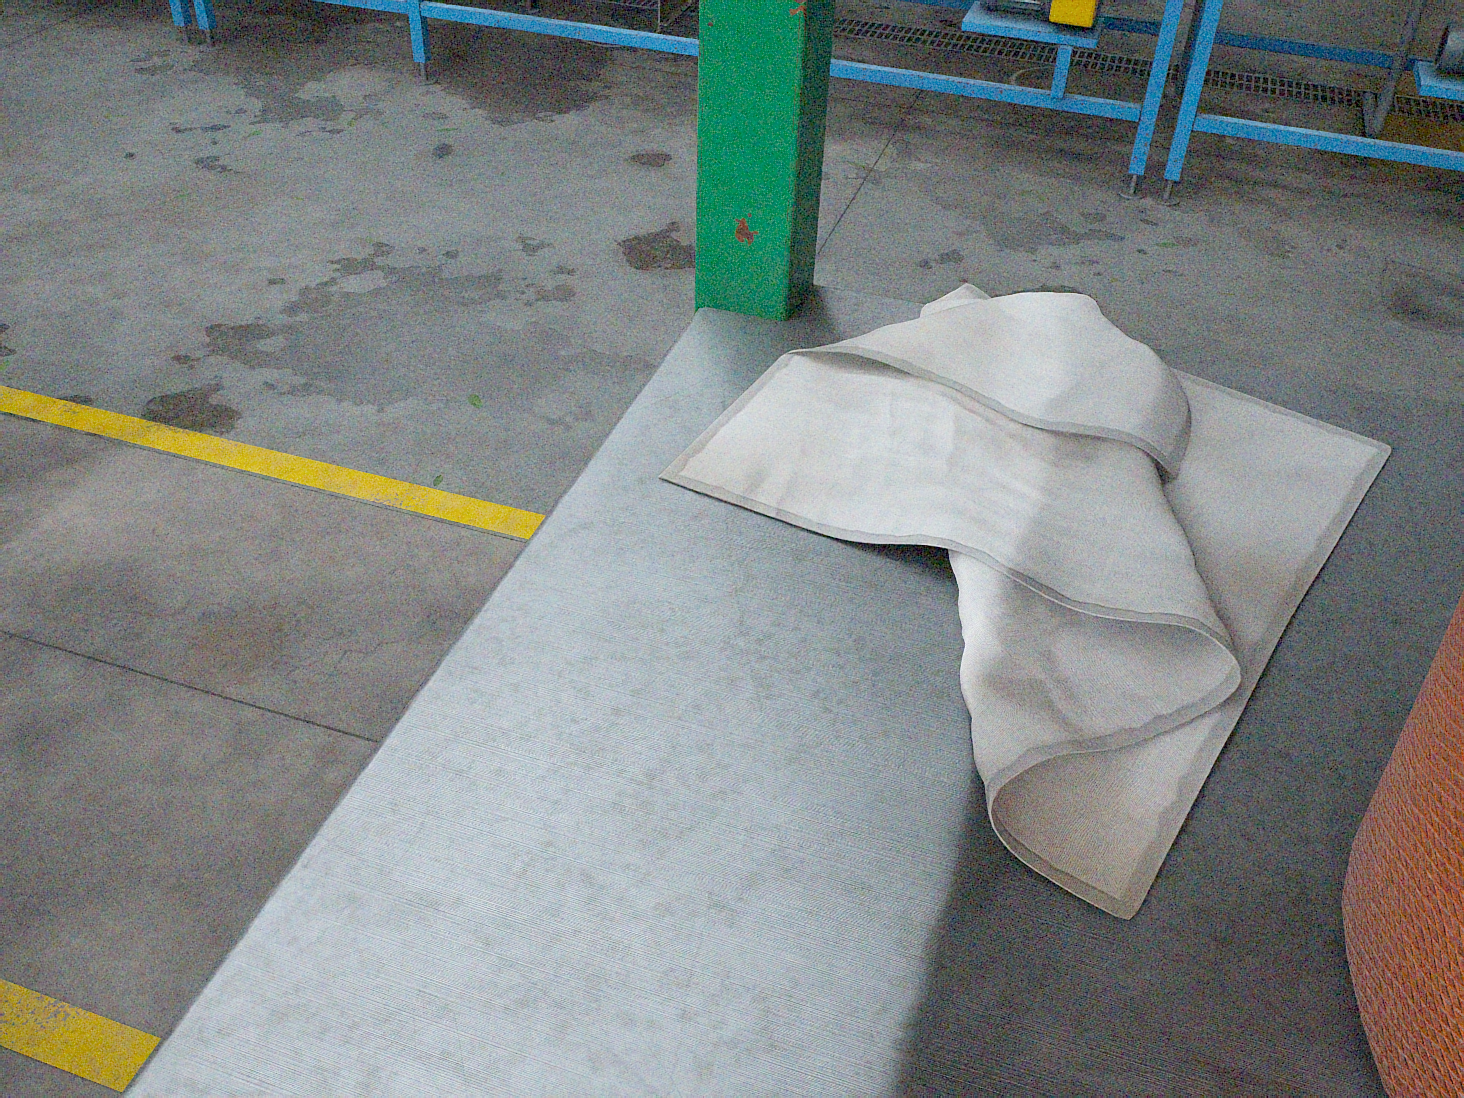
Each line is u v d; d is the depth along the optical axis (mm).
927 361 483
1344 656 384
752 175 492
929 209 3784
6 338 3095
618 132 4150
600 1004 291
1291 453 462
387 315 3228
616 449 454
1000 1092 278
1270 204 3885
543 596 394
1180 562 400
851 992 295
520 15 4199
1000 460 447
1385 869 276
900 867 322
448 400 2946
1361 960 285
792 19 453
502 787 337
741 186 496
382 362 3061
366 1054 280
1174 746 352
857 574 406
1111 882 319
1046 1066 282
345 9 4996
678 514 427
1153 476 436
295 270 3391
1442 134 4360
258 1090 273
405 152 3984
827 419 470
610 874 318
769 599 396
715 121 484
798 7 450
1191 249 3639
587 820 330
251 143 4005
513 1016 288
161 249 3460
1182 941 308
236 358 3056
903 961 301
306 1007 288
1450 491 450
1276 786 345
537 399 2960
